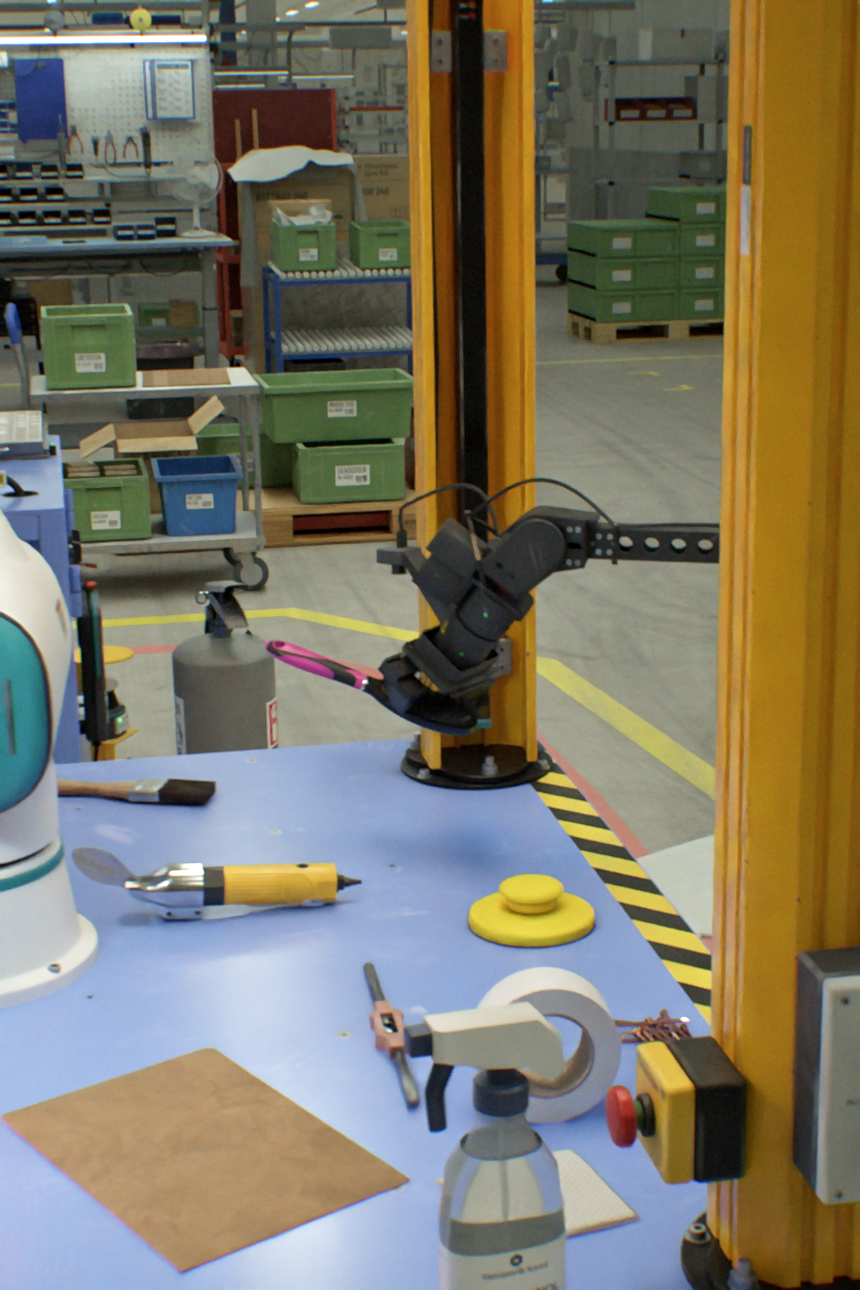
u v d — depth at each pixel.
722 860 1.344
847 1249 1.361
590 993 1.601
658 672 5.921
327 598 6.895
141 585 7.136
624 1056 1.723
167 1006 1.835
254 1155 1.568
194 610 6.762
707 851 4.470
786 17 1.159
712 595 6.840
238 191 12.080
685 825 4.658
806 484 1.216
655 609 6.663
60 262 11.149
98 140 11.246
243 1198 1.506
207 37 11.062
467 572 2.073
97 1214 1.490
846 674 1.250
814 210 1.175
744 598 1.269
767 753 1.271
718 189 14.196
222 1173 1.542
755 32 1.183
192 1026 1.794
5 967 1.849
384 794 2.394
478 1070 1.594
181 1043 1.762
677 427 10.427
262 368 11.653
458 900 2.069
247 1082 1.685
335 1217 1.480
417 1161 1.557
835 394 1.208
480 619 2.085
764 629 1.253
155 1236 1.456
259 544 6.939
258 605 6.815
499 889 1.997
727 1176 1.335
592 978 1.878
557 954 1.933
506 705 2.509
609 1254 1.426
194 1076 1.698
